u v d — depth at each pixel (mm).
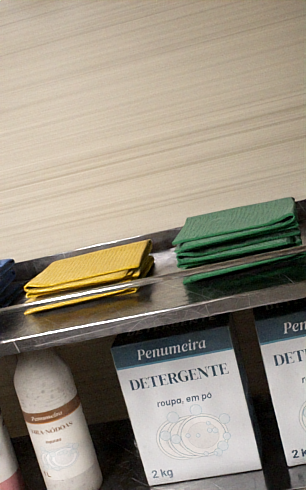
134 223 1151
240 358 1042
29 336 892
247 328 1171
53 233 1173
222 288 878
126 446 1205
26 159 1147
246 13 1046
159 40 1072
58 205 1160
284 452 1022
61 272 1030
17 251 1190
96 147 1127
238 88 1075
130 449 1192
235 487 1011
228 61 1067
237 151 1099
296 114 1073
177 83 1085
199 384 1013
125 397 1035
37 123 1129
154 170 1124
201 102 1087
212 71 1074
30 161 1147
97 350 1217
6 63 1111
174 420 1033
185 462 1049
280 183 1103
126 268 956
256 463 1034
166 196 1132
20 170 1153
